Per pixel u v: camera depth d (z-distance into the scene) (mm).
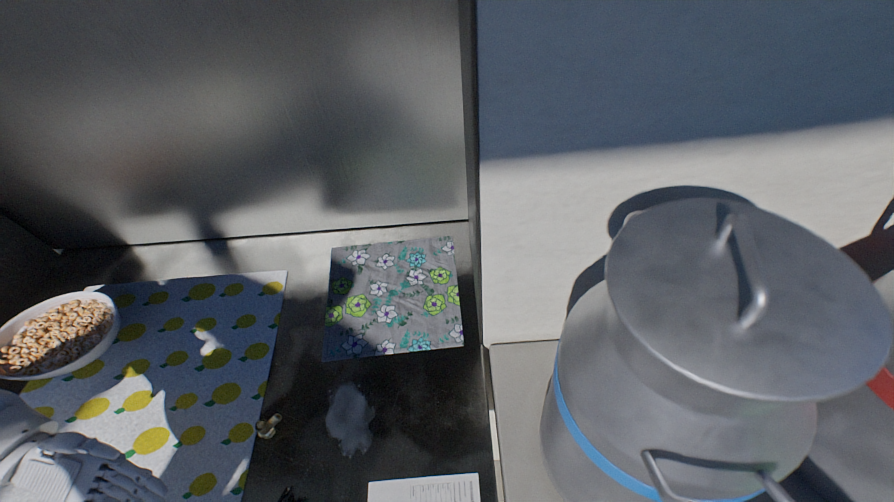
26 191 1034
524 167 614
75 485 753
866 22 508
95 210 1078
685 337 432
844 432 711
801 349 420
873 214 725
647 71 521
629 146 598
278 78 854
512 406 893
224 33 793
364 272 1087
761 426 488
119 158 974
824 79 549
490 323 914
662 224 507
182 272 1116
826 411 724
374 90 879
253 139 950
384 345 978
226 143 954
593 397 553
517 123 561
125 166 989
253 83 860
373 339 987
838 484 765
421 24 793
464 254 1102
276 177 1026
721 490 521
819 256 475
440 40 815
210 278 1098
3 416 765
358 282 1072
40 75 850
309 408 913
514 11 464
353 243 1139
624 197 667
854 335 430
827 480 772
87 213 1084
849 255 799
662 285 459
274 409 916
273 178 1028
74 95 874
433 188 1073
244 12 770
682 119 572
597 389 548
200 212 1095
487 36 480
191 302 1064
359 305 1036
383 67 846
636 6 469
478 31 476
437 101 903
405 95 890
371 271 1087
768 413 482
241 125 924
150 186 1031
